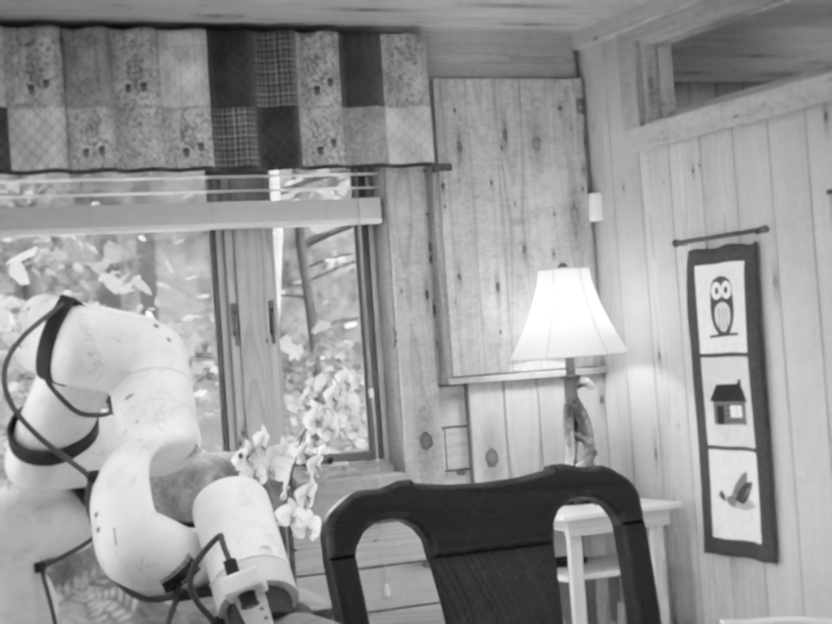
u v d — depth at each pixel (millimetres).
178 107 4829
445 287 5199
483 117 5271
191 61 4823
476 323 5223
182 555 1555
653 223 5124
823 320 4403
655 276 5130
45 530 1982
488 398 5263
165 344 1731
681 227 4986
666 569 5163
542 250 5334
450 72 5267
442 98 5215
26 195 4730
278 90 4943
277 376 5088
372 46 5059
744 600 4796
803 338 4484
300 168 4952
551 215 5354
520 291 5293
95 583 4344
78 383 1704
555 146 5373
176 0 4557
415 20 5062
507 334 5266
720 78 6651
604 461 5425
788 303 4535
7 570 1952
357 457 5235
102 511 1567
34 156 4643
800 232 4471
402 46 5117
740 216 4713
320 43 4996
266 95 4952
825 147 4357
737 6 4673
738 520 4768
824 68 4493
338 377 3436
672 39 5064
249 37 4899
